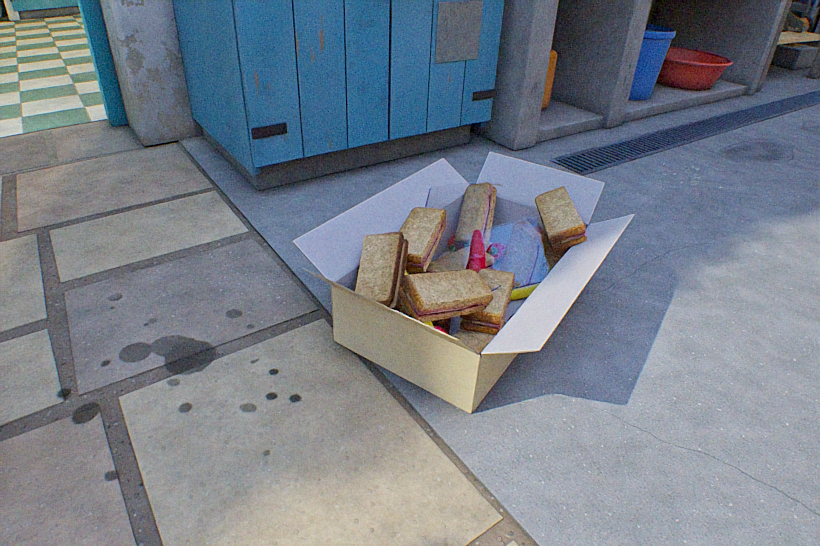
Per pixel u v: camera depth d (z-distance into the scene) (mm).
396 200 879
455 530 535
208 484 569
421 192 923
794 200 1284
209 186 1224
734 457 618
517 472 597
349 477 585
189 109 1460
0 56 2491
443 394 682
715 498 570
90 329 779
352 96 1163
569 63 1742
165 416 646
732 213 1201
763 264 1009
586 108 1742
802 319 859
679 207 1216
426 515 549
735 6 2161
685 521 546
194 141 1477
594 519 548
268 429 638
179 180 1248
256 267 940
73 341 755
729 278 961
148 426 631
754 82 2202
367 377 720
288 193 1202
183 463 590
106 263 934
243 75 1007
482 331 740
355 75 1142
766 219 1182
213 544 511
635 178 1355
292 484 574
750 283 949
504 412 673
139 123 1406
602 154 1486
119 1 1232
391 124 1263
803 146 1667
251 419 649
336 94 1138
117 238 1010
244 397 680
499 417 665
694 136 1683
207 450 607
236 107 1094
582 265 731
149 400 667
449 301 671
